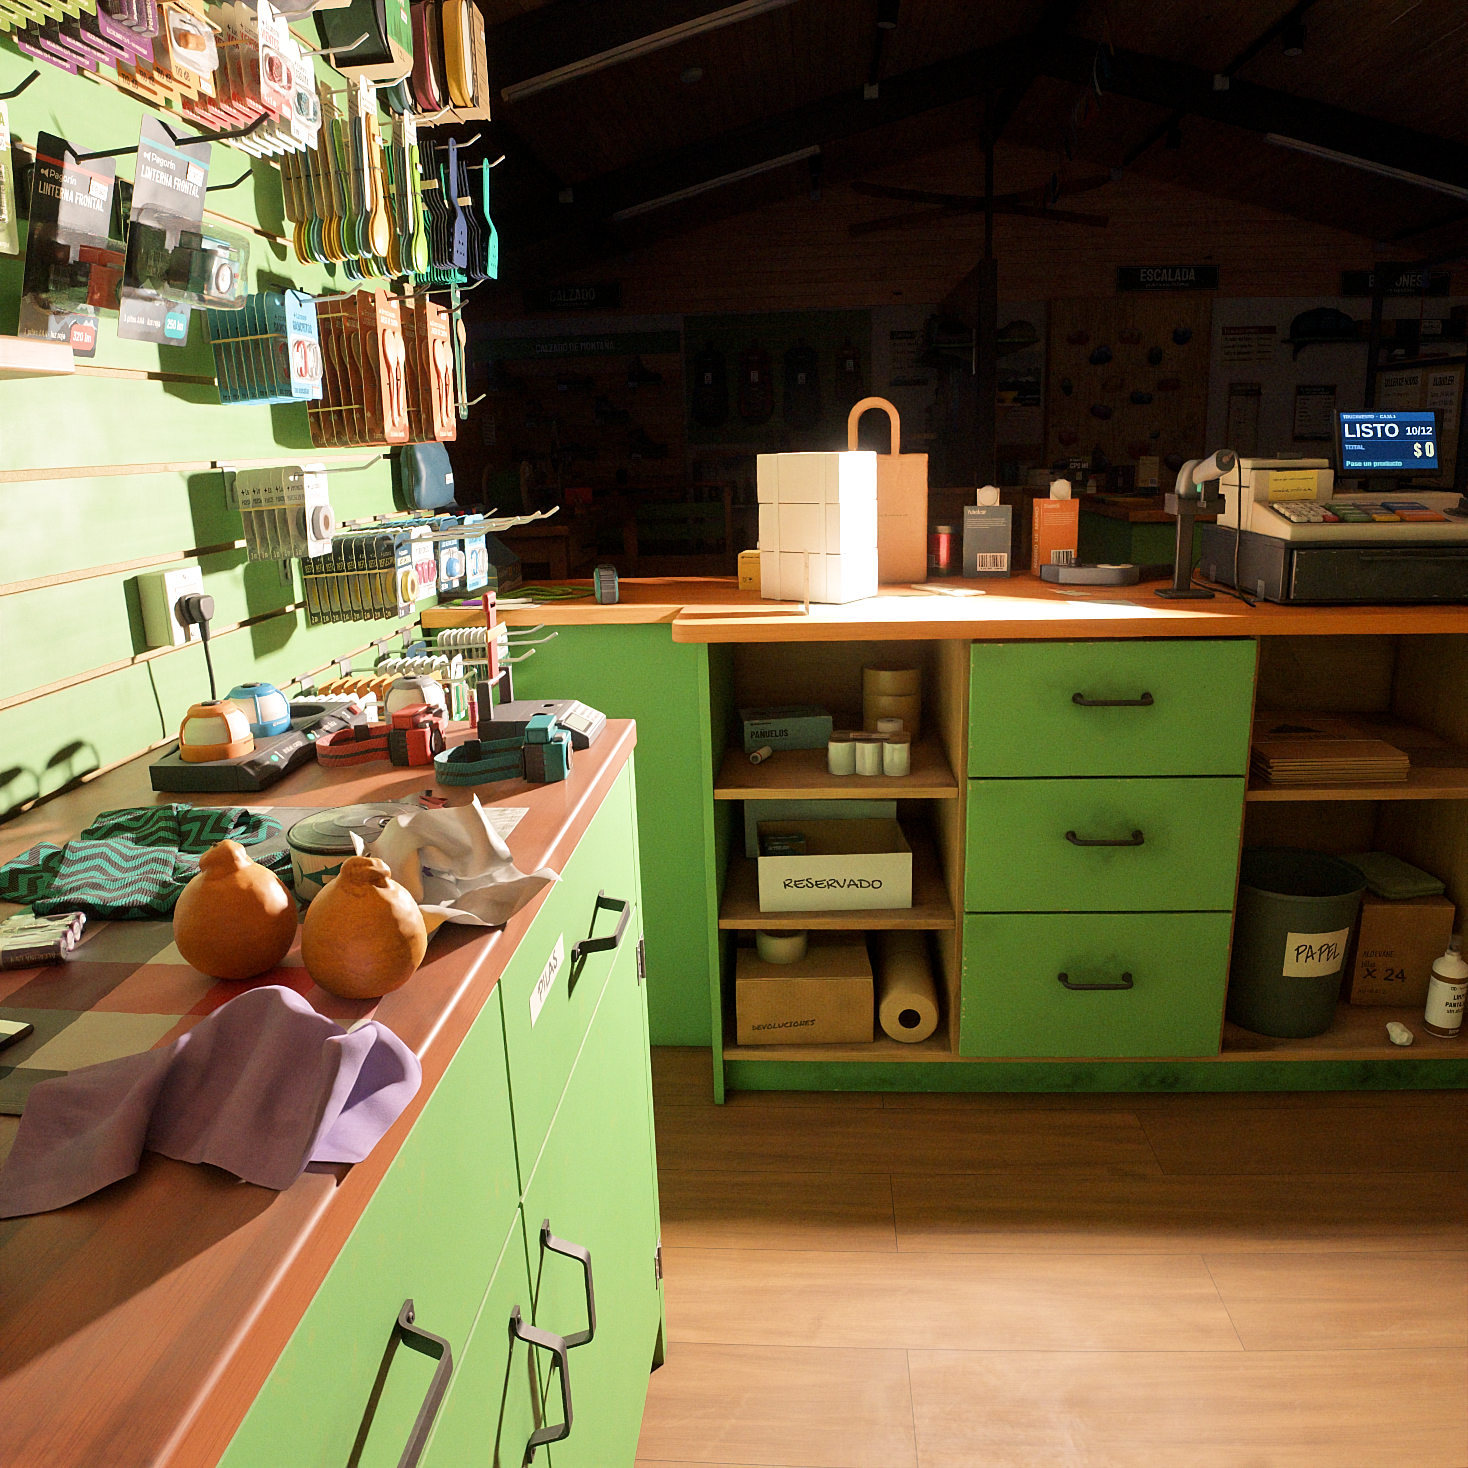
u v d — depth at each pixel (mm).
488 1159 698
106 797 1028
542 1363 819
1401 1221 1648
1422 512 1801
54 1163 475
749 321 8751
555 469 4959
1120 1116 1957
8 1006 625
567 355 8913
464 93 1798
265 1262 421
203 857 644
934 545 2285
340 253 1477
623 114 5518
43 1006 625
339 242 1471
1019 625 1747
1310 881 2095
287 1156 479
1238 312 8468
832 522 1912
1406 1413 1309
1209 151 7363
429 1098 596
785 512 1965
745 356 8708
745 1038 2031
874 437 8921
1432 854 2134
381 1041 540
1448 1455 1245
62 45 957
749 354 8700
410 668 1687
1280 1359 1408
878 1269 1612
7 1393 357
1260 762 1894
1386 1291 1511
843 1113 2002
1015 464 6736
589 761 1100
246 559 1407
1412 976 2051
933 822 2283
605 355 8910
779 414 8913
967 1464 1283
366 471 1793
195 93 1114
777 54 5308
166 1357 374
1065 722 1796
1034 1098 2024
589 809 1007
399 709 1204
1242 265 8380
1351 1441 1277
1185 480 1844
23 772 993
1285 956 1930
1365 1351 1410
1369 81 5598
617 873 1164
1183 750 1793
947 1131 1937
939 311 8571
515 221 6551
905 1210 1738
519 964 780
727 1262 1638
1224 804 1810
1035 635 1749
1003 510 2218
